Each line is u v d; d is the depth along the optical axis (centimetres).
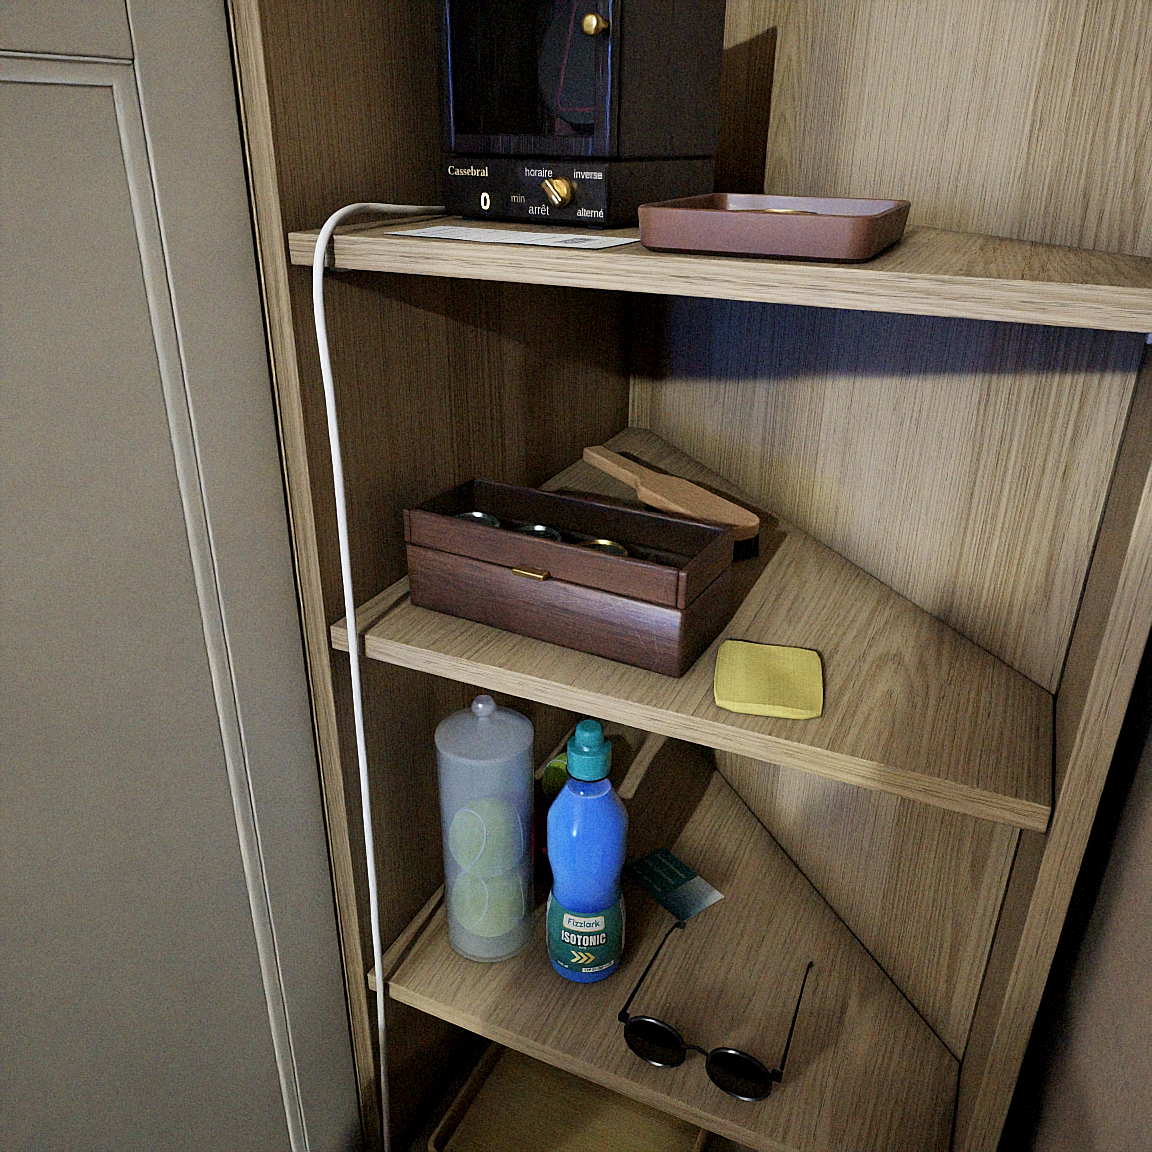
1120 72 50.5
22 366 47.5
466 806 80.8
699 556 60.4
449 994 79.3
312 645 68.4
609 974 80.8
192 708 61.7
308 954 76.9
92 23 46.1
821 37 73.3
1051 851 50.6
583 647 64.0
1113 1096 42.7
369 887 79.2
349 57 58.7
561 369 94.3
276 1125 79.3
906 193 66.9
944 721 57.3
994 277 42.3
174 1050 67.2
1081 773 48.4
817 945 84.6
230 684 63.6
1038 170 56.2
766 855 95.0
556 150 59.0
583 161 58.5
